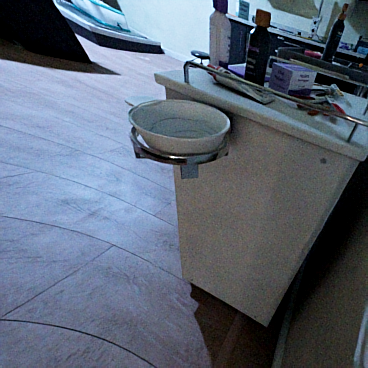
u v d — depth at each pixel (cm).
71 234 98.1
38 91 185.0
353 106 50.9
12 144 135.7
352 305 32.1
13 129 145.5
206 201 52.0
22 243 95.2
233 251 59.0
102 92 212.5
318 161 34.7
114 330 76.7
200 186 49.9
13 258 91.5
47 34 238.4
